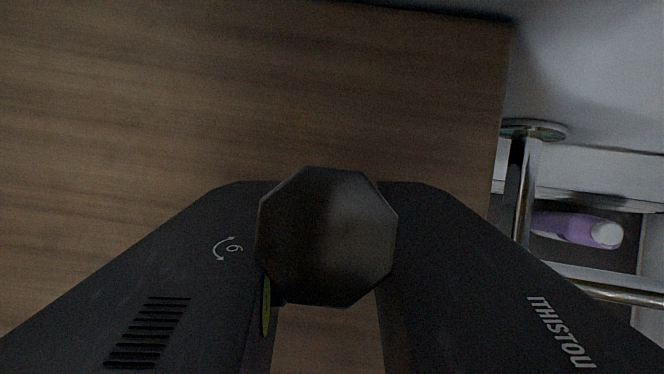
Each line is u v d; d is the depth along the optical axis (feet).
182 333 0.232
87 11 0.541
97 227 0.533
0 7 0.543
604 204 2.880
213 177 0.532
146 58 0.538
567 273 1.074
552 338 0.233
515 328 0.238
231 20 0.537
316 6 0.535
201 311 0.245
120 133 0.536
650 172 1.616
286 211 0.237
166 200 0.532
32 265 0.534
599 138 1.163
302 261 0.236
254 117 0.533
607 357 0.224
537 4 0.507
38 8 0.542
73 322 0.240
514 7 0.520
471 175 0.525
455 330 0.235
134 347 0.224
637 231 3.164
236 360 0.216
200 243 0.302
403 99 0.529
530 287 0.267
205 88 0.535
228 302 0.251
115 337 0.230
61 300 0.256
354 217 0.236
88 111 0.538
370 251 0.235
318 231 0.236
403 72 0.530
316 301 0.235
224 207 0.345
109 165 0.535
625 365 0.220
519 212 1.077
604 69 0.678
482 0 0.513
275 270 0.236
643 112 0.878
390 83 0.530
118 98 0.537
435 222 0.328
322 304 0.235
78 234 0.534
